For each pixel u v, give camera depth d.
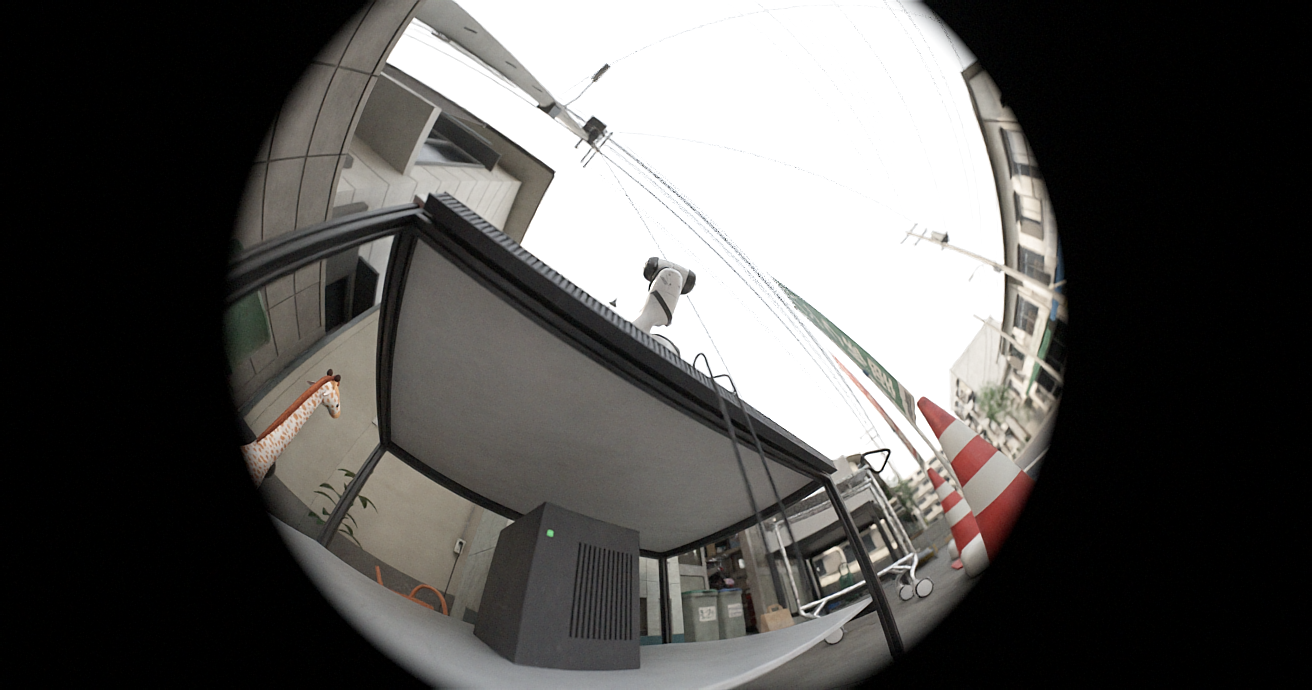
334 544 0.441
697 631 0.975
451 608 0.653
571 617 0.236
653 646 0.529
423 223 0.314
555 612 0.232
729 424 0.328
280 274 0.107
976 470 0.290
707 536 0.915
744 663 0.161
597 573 0.324
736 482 0.691
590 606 0.267
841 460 1.983
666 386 0.460
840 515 0.574
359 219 0.213
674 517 0.796
